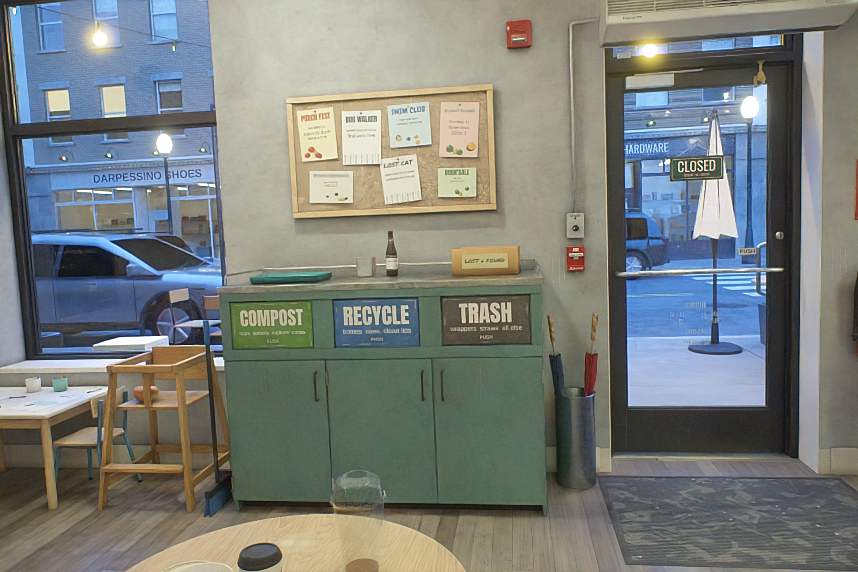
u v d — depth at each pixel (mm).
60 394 3549
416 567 1105
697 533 2695
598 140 3256
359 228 3457
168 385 3687
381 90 3373
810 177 3251
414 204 3382
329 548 1184
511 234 3356
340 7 3360
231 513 3089
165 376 3531
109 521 3057
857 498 2965
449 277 3023
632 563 2484
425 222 3408
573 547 2632
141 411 3724
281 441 3029
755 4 2852
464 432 2911
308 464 3022
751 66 3370
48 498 3216
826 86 3097
